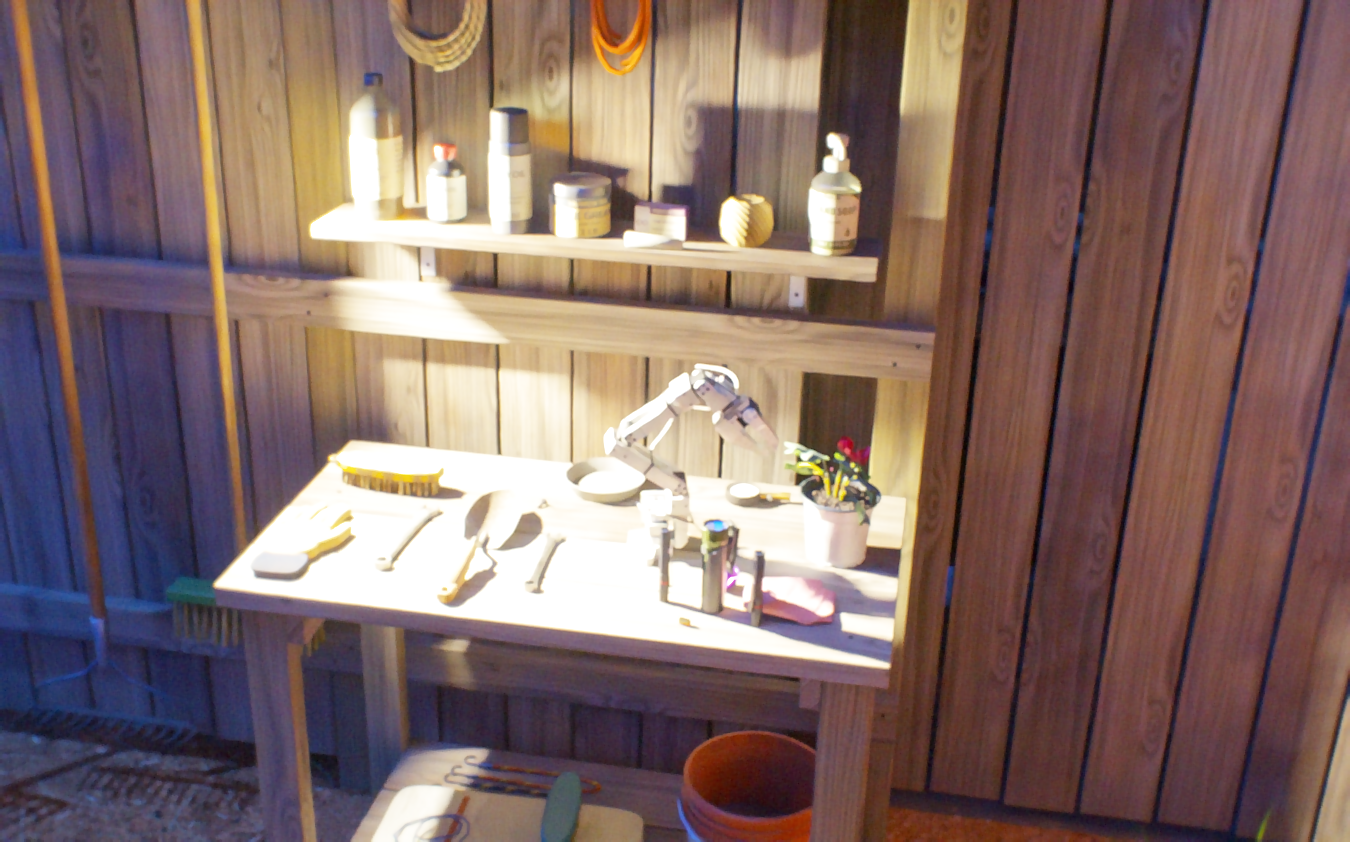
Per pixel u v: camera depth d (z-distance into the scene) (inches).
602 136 100.24
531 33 98.46
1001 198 103.55
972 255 105.47
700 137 99.03
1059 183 102.43
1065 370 107.43
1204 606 112.46
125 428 116.36
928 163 96.85
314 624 92.21
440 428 111.14
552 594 89.27
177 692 125.57
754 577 85.13
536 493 101.60
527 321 104.80
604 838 104.59
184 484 117.39
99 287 110.17
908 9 99.88
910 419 103.88
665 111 98.79
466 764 114.06
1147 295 104.25
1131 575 112.60
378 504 99.55
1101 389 107.47
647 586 90.40
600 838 104.58
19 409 117.52
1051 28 98.65
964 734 120.65
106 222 109.72
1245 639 112.87
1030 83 100.25
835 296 108.51
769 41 95.78
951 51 93.89
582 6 97.15
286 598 88.66
